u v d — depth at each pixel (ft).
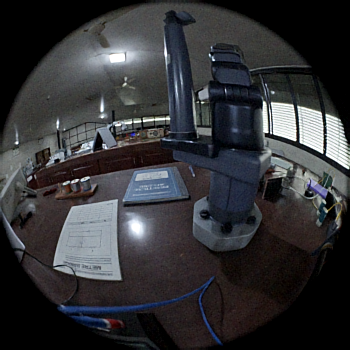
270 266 0.388
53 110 7.599
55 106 6.991
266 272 0.362
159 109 31.866
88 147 6.710
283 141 4.110
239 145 0.501
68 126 23.768
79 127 30.473
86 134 32.401
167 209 1.142
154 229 0.908
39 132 10.931
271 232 0.660
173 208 1.151
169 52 0.490
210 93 0.504
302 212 0.660
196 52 4.032
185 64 0.533
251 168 0.434
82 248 0.614
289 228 0.595
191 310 0.279
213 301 0.314
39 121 6.813
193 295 0.382
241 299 0.260
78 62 2.583
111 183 1.735
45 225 0.672
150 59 5.320
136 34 2.045
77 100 9.781
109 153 5.551
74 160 5.021
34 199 1.106
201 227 0.710
